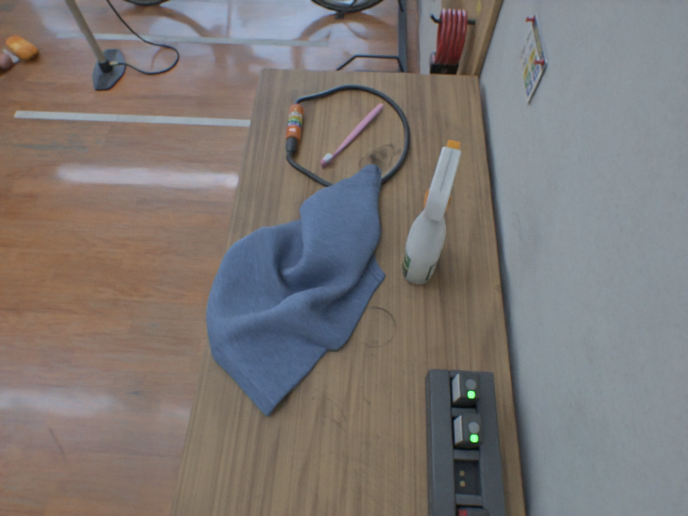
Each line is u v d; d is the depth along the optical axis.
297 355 0.672
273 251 0.700
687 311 0.338
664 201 0.370
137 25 2.413
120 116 2.113
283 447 0.619
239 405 0.644
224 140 2.047
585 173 0.505
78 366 1.578
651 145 0.391
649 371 0.379
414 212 0.793
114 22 2.425
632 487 0.393
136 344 1.614
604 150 0.467
